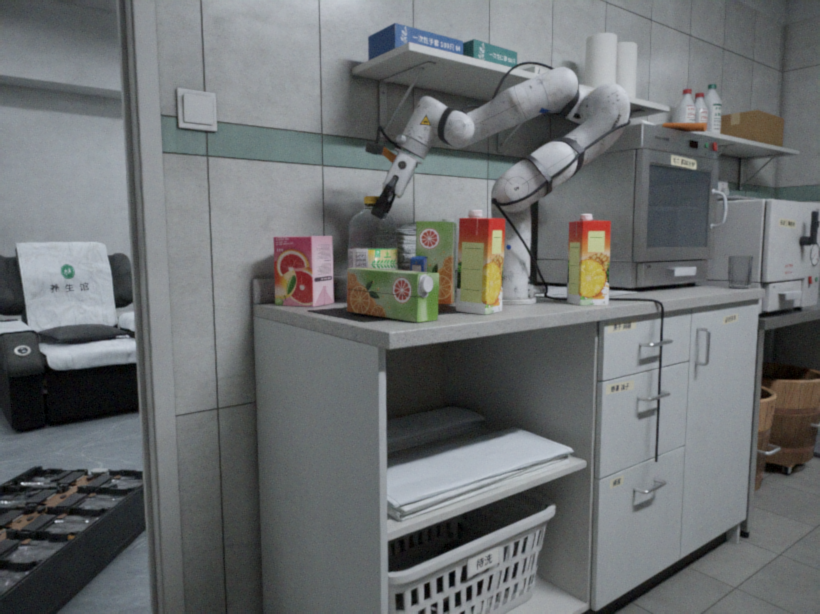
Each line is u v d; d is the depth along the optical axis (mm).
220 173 1387
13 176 4514
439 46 1503
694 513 1718
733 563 1834
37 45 4291
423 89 1719
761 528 2056
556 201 1906
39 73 4313
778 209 1870
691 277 1878
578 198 1837
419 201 1745
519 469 1308
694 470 1696
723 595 1669
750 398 1878
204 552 1442
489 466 1299
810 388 2418
